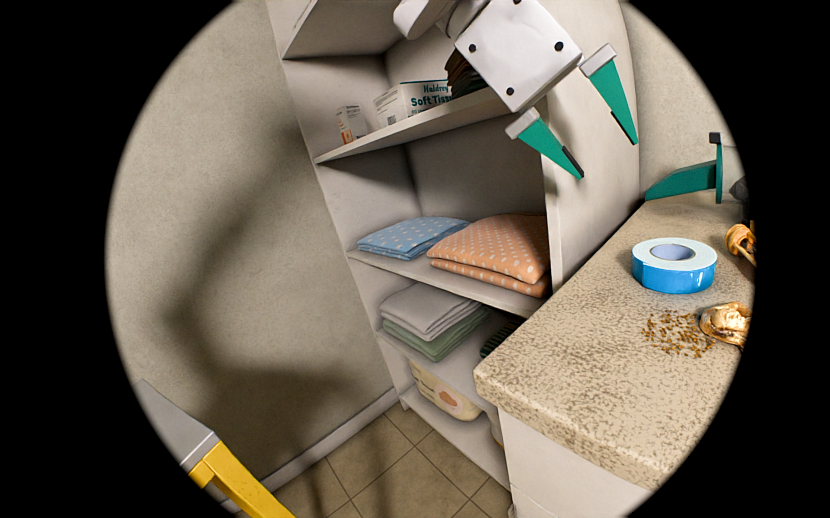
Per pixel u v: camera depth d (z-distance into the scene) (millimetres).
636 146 500
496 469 831
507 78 211
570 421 157
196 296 773
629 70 445
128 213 628
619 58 409
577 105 327
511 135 248
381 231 967
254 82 780
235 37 715
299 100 799
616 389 166
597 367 187
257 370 912
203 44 661
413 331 866
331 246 1022
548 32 181
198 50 657
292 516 342
